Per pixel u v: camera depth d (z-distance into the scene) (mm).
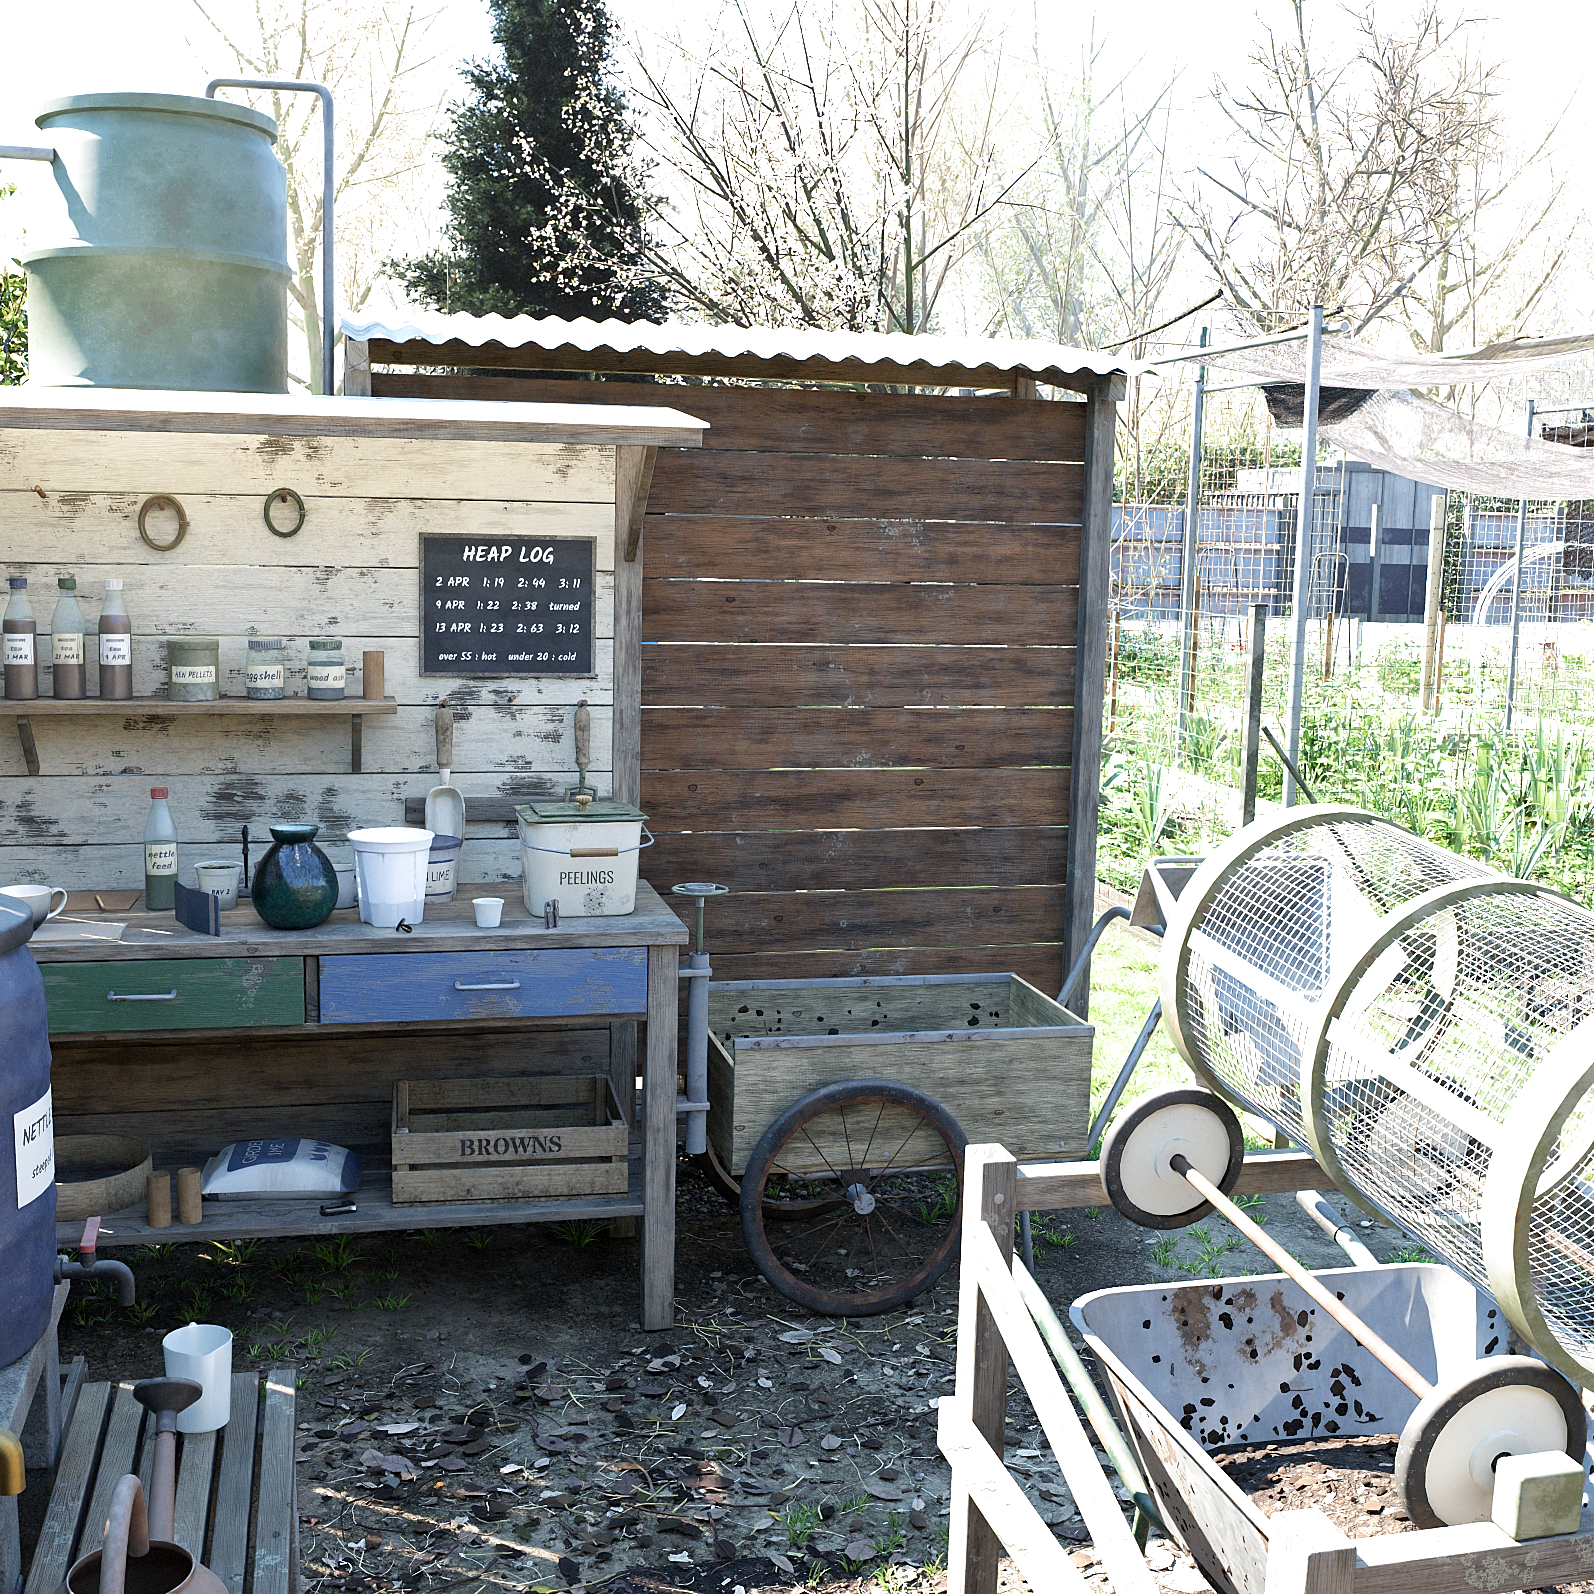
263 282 4135
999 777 4517
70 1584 1763
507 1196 3676
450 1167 3809
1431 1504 1711
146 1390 1986
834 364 4775
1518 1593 2043
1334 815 2317
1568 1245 2156
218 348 4051
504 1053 4085
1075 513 4467
